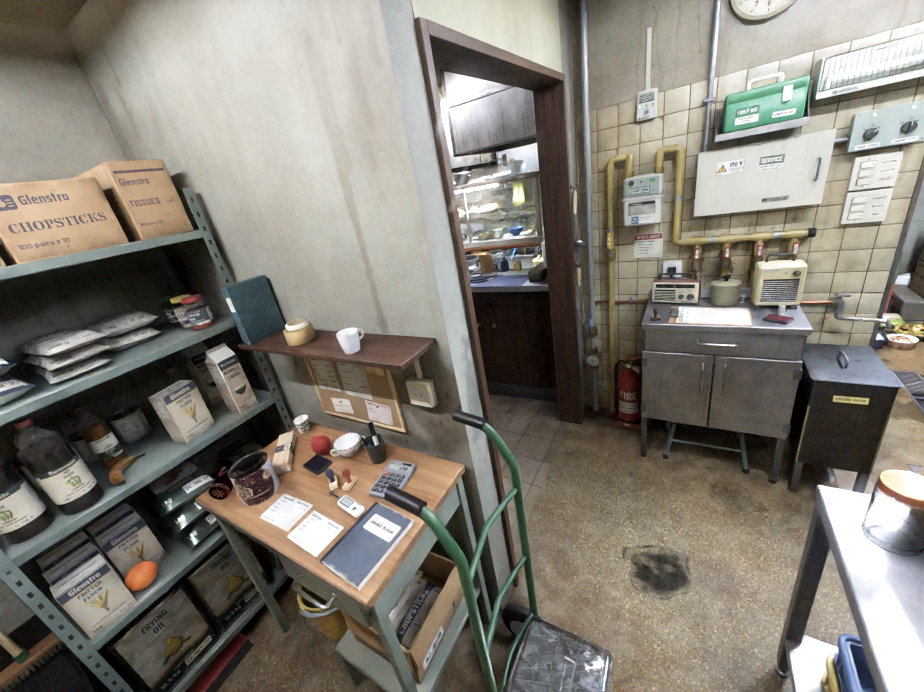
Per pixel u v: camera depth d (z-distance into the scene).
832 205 1.623
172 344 1.314
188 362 1.625
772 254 1.658
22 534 1.075
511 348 2.769
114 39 1.247
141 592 1.326
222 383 1.512
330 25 0.834
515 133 2.394
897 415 2.084
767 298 1.683
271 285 1.391
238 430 1.995
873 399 1.480
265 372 1.604
